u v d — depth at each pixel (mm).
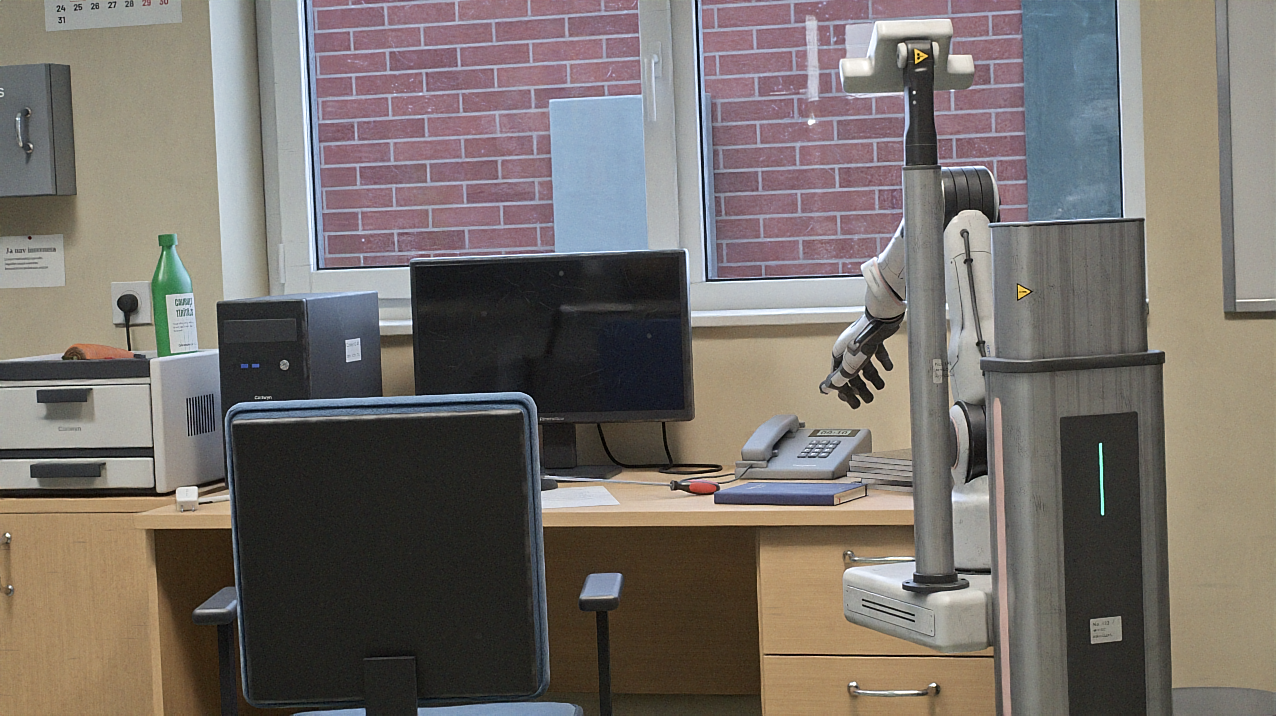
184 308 4721
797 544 3937
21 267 5047
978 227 3524
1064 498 3187
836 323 4603
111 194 4984
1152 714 3247
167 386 4502
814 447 4437
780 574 3947
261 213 5115
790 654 3967
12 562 4563
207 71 4911
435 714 3821
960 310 3492
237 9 5026
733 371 4662
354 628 3416
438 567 3401
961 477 3449
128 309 4952
